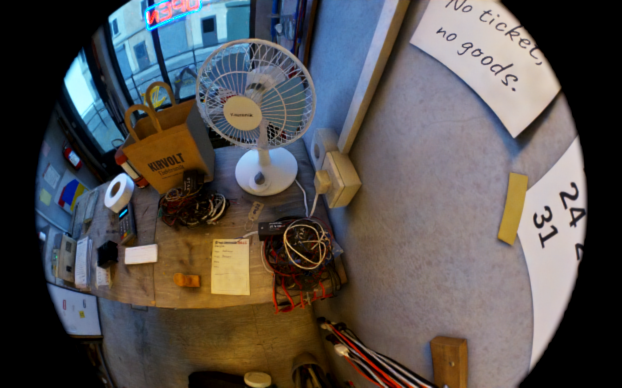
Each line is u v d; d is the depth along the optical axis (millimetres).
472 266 98
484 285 81
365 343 325
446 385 66
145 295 269
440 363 92
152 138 261
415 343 160
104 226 306
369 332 305
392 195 212
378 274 266
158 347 655
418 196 166
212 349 823
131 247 318
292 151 589
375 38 131
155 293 284
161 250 347
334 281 396
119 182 362
